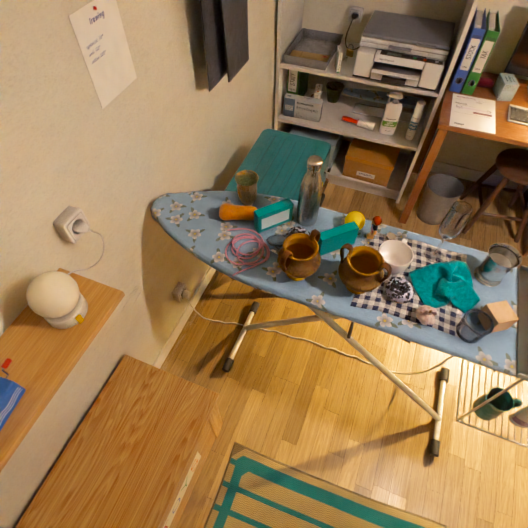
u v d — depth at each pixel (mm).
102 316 977
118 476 1289
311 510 1583
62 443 1359
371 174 2518
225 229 1309
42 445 1253
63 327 949
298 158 1817
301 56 2189
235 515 1580
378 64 2023
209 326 2089
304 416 1804
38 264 1000
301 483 1642
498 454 1686
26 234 935
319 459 1697
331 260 1221
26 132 851
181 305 1995
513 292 1136
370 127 2321
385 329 1086
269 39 2019
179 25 1253
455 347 1041
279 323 1835
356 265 1157
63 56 880
